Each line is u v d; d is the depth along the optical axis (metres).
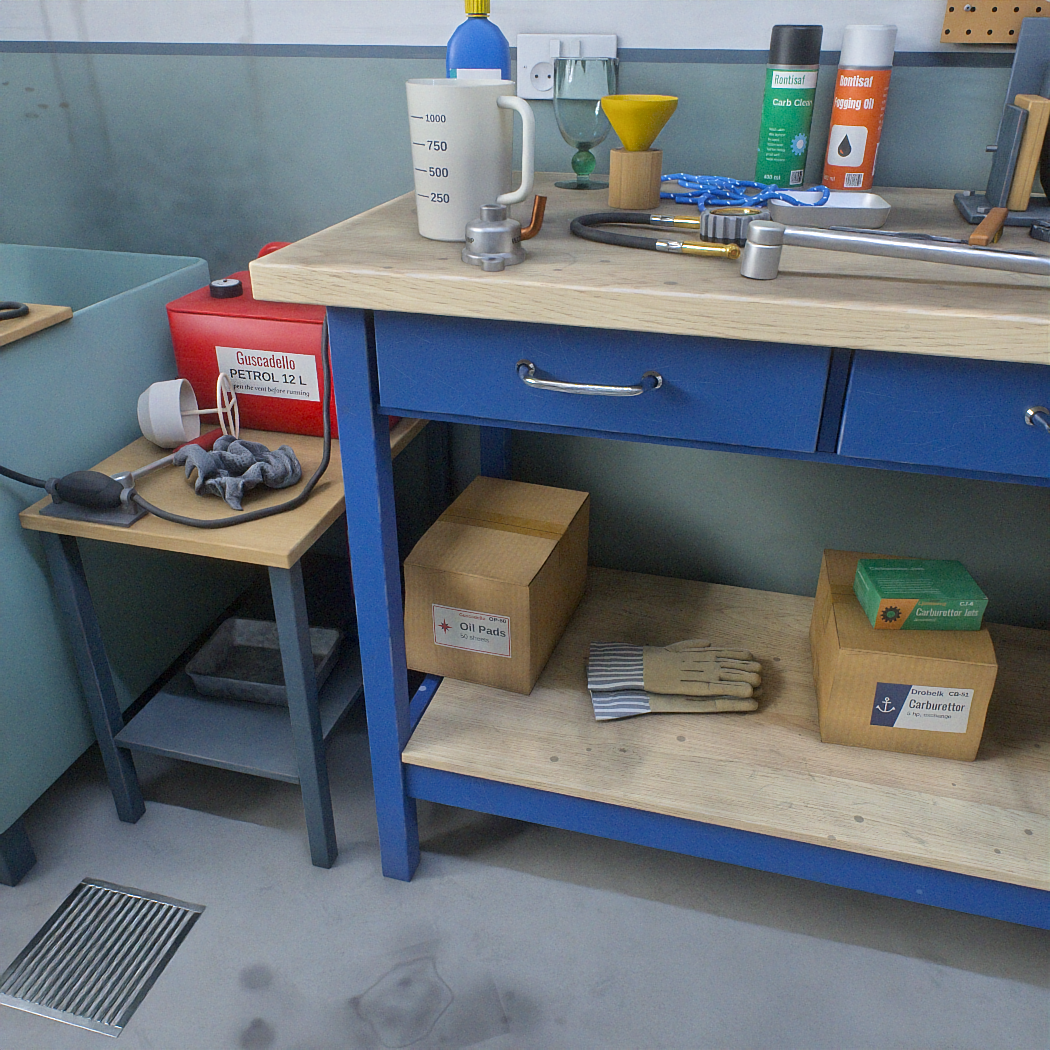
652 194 1.151
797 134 1.237
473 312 0.872
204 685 1.447
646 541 1.696
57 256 1.639
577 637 1.483
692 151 1.377
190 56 1.508
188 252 1.672
